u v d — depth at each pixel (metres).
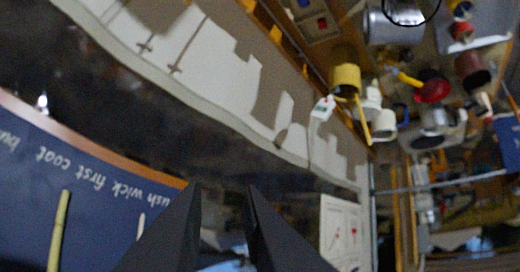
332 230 0.619
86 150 0.115
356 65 0.461
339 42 0.481
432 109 0.606
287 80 0.615
